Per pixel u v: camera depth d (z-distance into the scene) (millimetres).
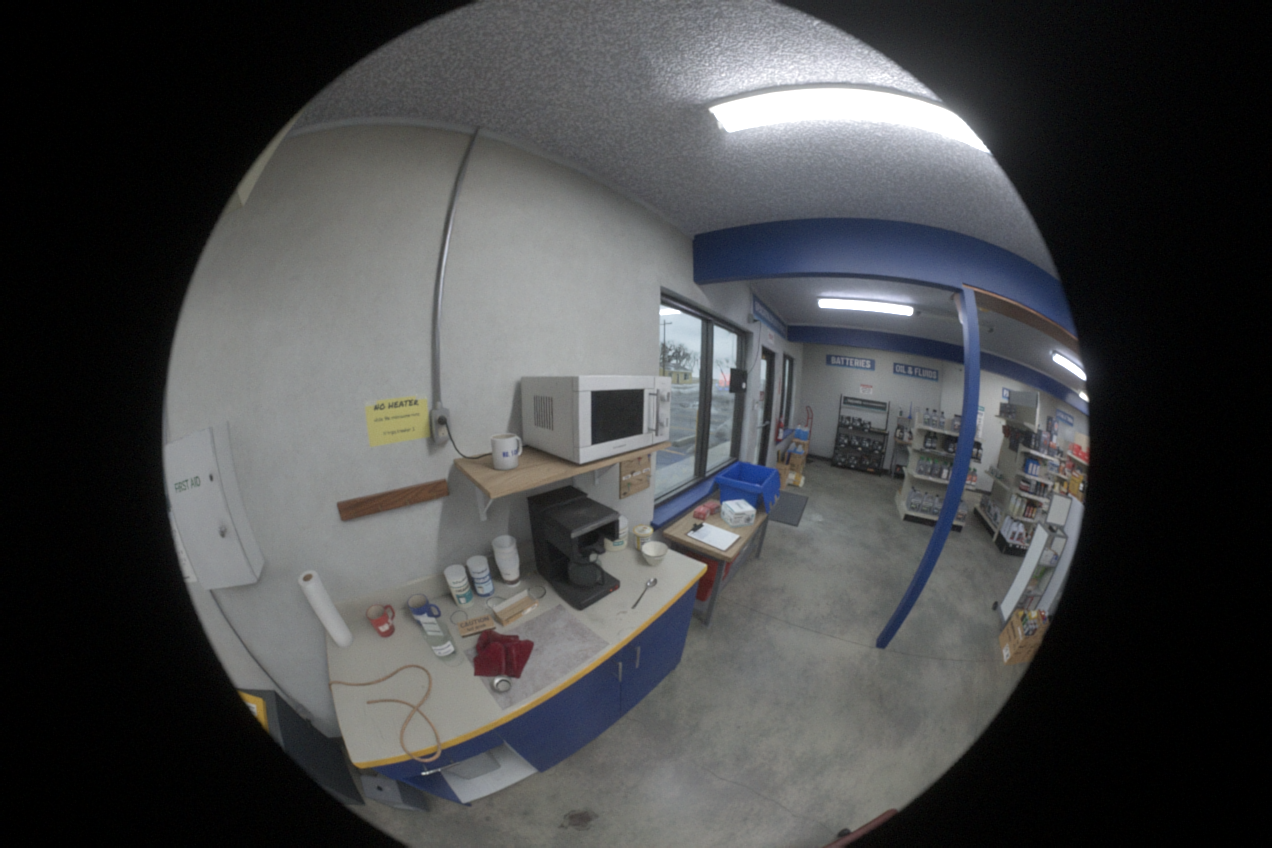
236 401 231
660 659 1094
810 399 5778
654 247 1446
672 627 1091
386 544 701
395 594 698
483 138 591
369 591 635
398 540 737
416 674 478
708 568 1857
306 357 435
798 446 4588
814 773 428
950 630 805
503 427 1009
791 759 581
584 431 823
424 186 538
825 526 2937
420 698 404
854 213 906
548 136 698
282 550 376
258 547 285
